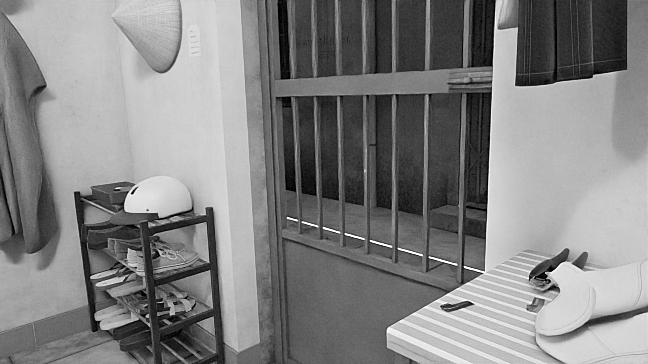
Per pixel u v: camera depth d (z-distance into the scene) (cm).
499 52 90.5
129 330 205.9
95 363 202.3
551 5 53.9
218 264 186.6
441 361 55.7
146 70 208.8
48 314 219.8
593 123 80.4
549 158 86.6
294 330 189.3
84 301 230.3
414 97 413.6
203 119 178.1
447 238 358.8
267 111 177.0
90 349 213.8
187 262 179.5
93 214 228.4
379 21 429.3
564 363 52.5
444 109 393.4
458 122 385.6
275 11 169.1
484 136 384.6
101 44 221.7
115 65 227.1
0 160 189.9
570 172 84.3
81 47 215.9
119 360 204.1
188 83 182.5
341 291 164.7
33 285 214.0
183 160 195.4
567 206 85.6
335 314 169.0
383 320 151.8
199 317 181.1
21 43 190.9
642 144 75.6
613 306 54.4
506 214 94.4
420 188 423.6
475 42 377.7
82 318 229.8
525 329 60.1
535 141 88.0
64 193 218.3
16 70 189.0
